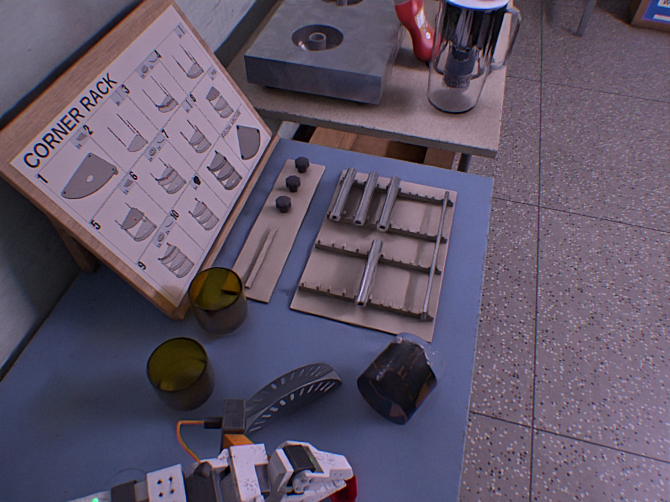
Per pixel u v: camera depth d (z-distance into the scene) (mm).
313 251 855
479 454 1372
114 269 697
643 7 2801
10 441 656
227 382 711
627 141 2223
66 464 639
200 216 835
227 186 898
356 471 637
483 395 1479
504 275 1755
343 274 825
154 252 749
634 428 1417
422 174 984
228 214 890
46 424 671
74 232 652
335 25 1150
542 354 1564
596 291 1714
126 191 725
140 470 635
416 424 675
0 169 588
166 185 787
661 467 1349
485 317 1648
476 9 893
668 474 1337
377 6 1210
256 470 456
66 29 717
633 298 1696
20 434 662
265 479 454
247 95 1132
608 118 2328
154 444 656
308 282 815
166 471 422
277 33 1126
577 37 2799
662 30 2853
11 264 714
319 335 760
